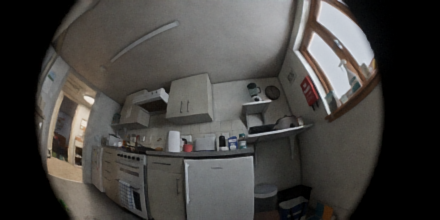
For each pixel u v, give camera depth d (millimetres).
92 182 919
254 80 1684
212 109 1627
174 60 1317
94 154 1141
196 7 692
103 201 643
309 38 650
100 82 1365
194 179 758
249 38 1026
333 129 507
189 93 1476
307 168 860
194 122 1595
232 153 782
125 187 741
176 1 602
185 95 1479
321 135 681
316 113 764
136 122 1547
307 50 778
